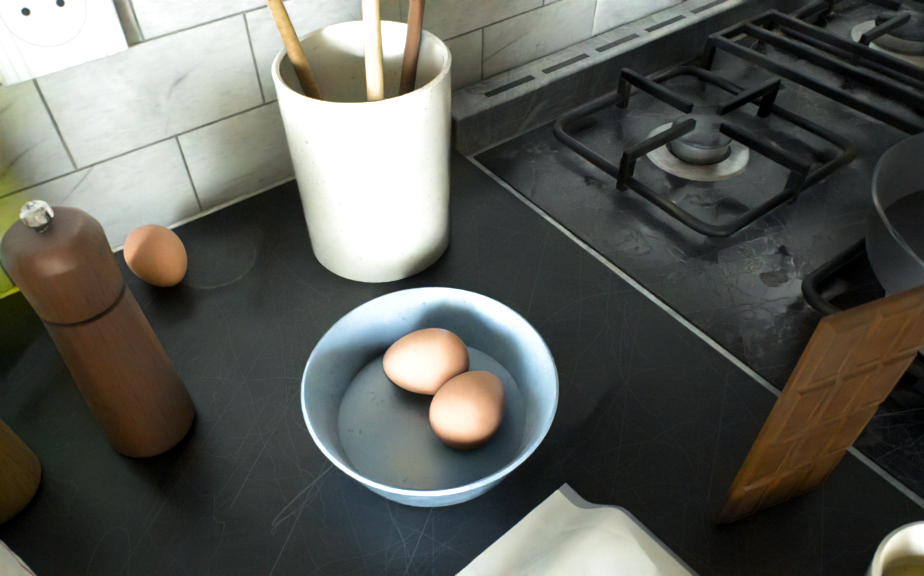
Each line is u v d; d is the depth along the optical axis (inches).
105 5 18.09
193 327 20.25
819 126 26.62
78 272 13.23
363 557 15.31
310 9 21.93
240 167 23.73
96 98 19.67
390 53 20.72
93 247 13.38
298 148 18.69
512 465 14.91
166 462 17.11
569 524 14.44
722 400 17.99
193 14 19.91
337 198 19.11
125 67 19.65
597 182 25.57
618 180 24.94
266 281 21.53
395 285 21.26
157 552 15.50
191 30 20.14
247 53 21.55
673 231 23.54
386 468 16.58
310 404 16.35
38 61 17.92
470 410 15.84
